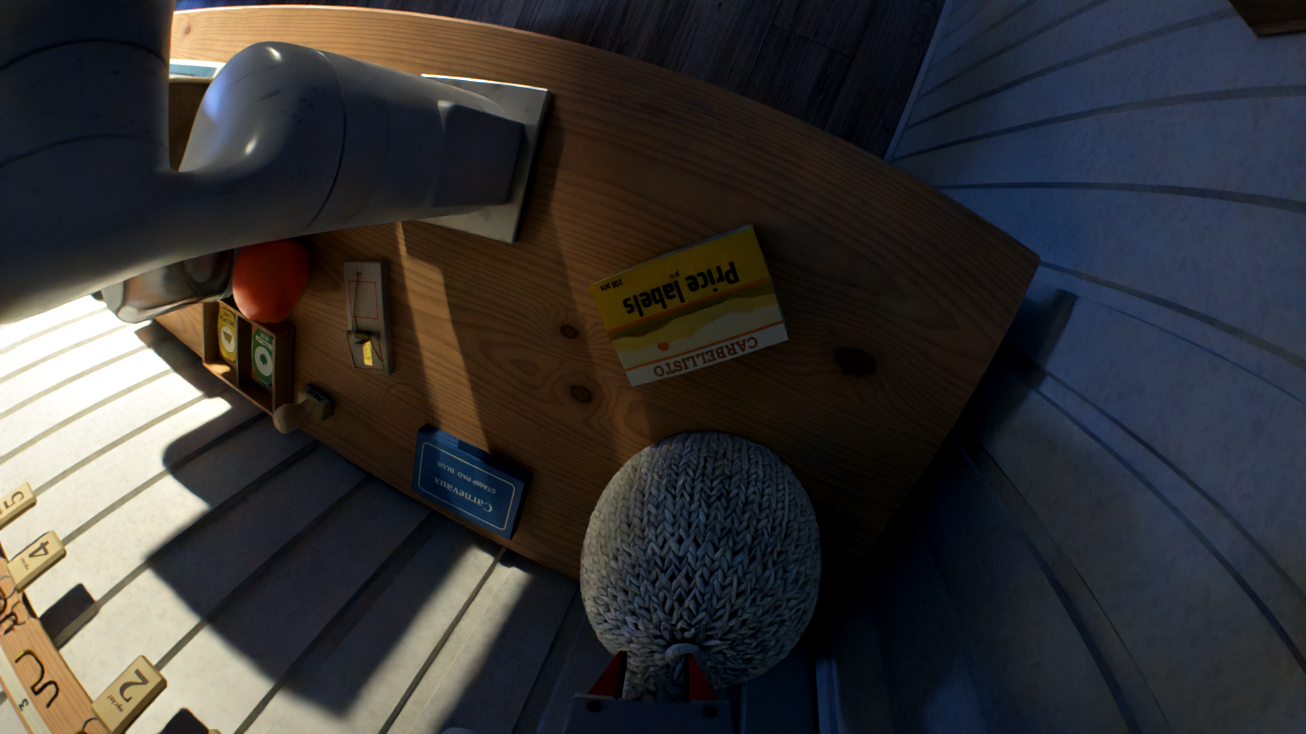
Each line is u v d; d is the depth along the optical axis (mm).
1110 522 203
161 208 88
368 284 377
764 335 304
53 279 61
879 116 1016
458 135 244
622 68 299
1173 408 180
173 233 100
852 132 1043
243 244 156
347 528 406
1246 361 133
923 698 290
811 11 952
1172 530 155
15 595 116
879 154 1049
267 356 424
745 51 1018
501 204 330
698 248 292
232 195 115
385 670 306
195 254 130
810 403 359
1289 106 82
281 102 130
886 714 319
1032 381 338
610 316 316
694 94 299
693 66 1052
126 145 72
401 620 352
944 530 375
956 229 297
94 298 440
